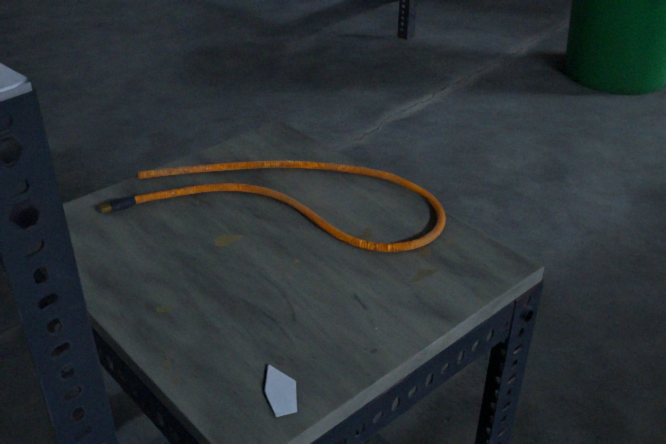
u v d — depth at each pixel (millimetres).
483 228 1585
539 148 1865
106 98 2088
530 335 680
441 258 648
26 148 383
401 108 2043
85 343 466
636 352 1288
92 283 620
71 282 439
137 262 643
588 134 1925
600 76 2106
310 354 554
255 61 2301
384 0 2761
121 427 1153
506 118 1996
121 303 600
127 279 624
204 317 586
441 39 2451
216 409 511
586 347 1297
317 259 647
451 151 1852
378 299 604
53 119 1985
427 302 602
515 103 2070
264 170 767
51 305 435
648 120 1989
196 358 550
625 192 1701
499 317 623
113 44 2409
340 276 628
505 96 2106
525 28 2534
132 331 573
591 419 1169
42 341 440
